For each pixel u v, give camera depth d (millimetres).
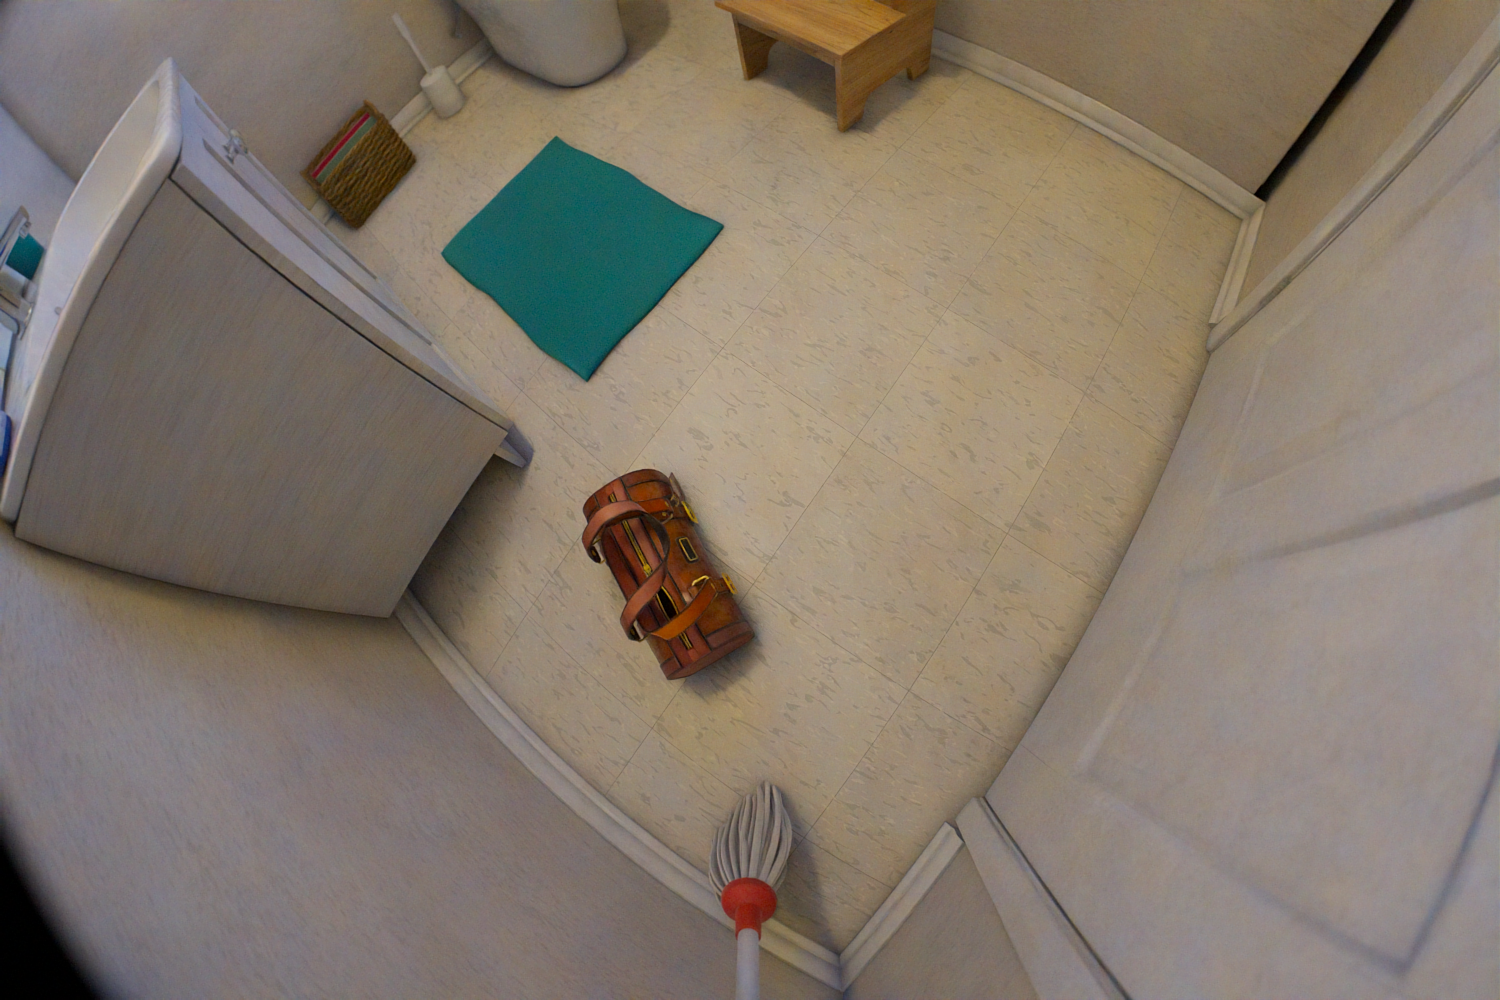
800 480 969
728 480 965
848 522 947
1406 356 410
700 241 1125
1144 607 723
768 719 830
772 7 1070
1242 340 918
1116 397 1039
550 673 831
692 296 1089
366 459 601
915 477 977
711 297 1089
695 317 1073
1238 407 790
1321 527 432
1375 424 431
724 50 1369
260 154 869
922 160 1226
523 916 411
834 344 1059
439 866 387
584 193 1176
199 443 335
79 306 150
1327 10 706
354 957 195
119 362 212
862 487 968
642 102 1293
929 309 1091
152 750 157
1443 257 392
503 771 654
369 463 609
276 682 393
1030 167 1232
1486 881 101
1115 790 502
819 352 1053
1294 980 156
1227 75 966
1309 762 281
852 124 1257
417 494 724
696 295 1090
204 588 366
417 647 755
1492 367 287
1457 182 400
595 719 810
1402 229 499
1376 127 644
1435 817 159
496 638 844
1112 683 665
